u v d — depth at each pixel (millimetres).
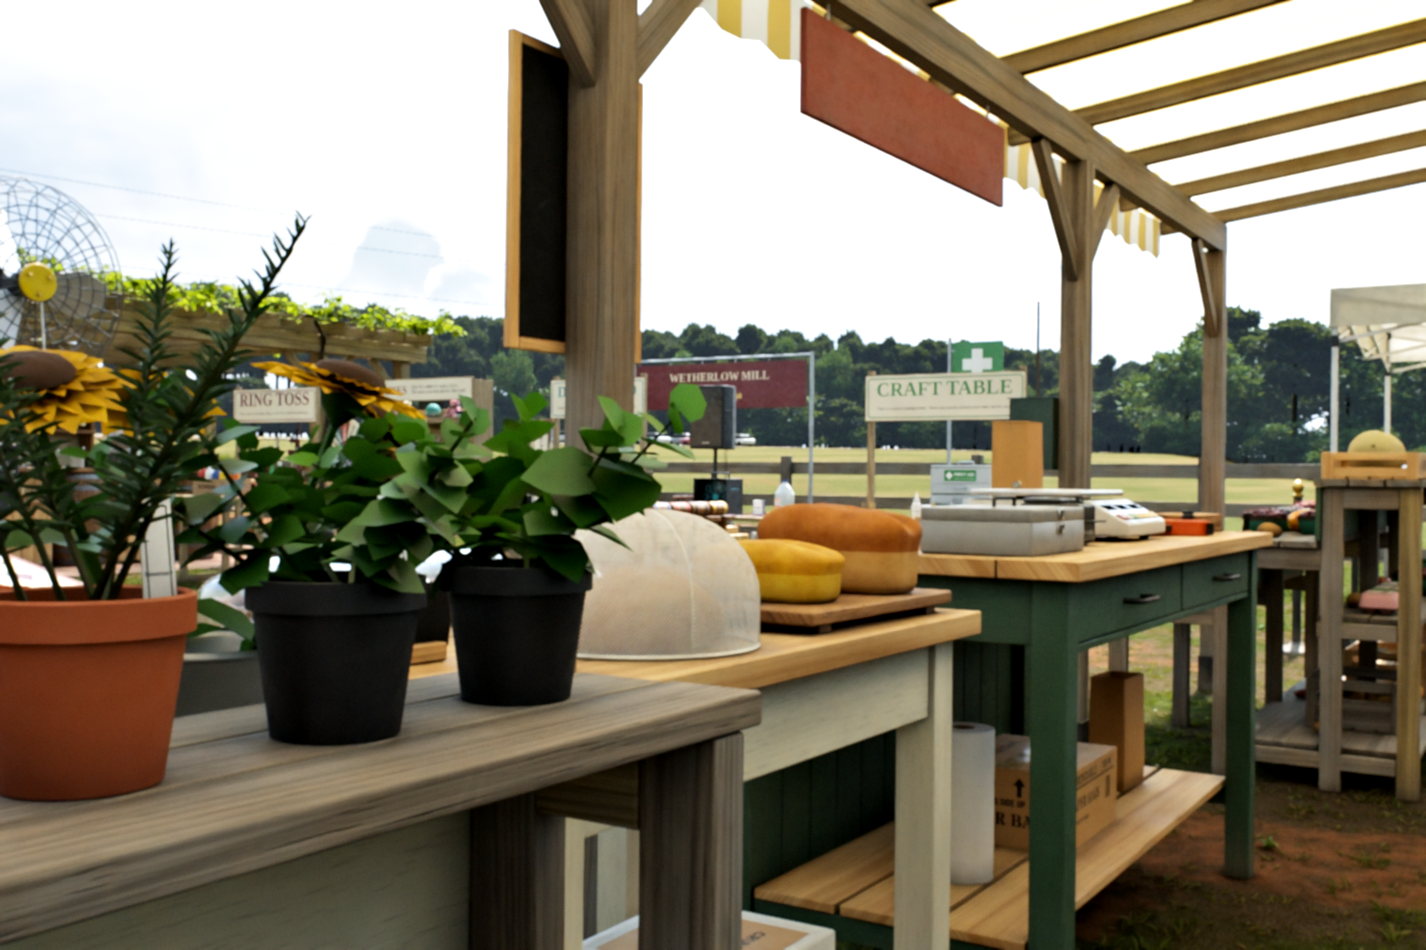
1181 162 5549
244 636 967
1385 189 6119
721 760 895
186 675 941
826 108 3110
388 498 707
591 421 2373
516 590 851
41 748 601
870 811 2961
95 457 726
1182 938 2930
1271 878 3381
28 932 493
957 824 2498
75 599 680
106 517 606
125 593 686
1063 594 2156
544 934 983
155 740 631
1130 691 3280
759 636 1491
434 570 10327
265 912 851
